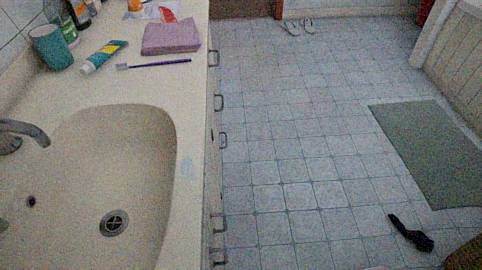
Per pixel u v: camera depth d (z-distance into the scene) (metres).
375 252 1.151
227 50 2.278
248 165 1.477
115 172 0.652
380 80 1.948
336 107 1.770
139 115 0.633
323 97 1.841
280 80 1.982
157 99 0.615
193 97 0.617
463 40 1.627
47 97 0.631
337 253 1.156
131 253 0.525
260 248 1.180
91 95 0.631
